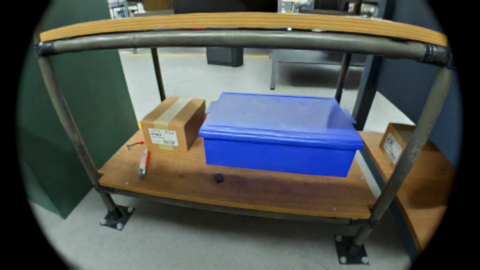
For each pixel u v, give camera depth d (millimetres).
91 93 703
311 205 456
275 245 556
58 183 574
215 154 556
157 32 291
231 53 2195
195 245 556
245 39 274
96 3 663
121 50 3551
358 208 441
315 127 514
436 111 278
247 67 2279
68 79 597
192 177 537
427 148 477
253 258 524
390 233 560
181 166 574
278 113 584
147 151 613
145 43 298
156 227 602
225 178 533
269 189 500
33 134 484
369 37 252
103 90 763
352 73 2103
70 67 599
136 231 586
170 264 505
